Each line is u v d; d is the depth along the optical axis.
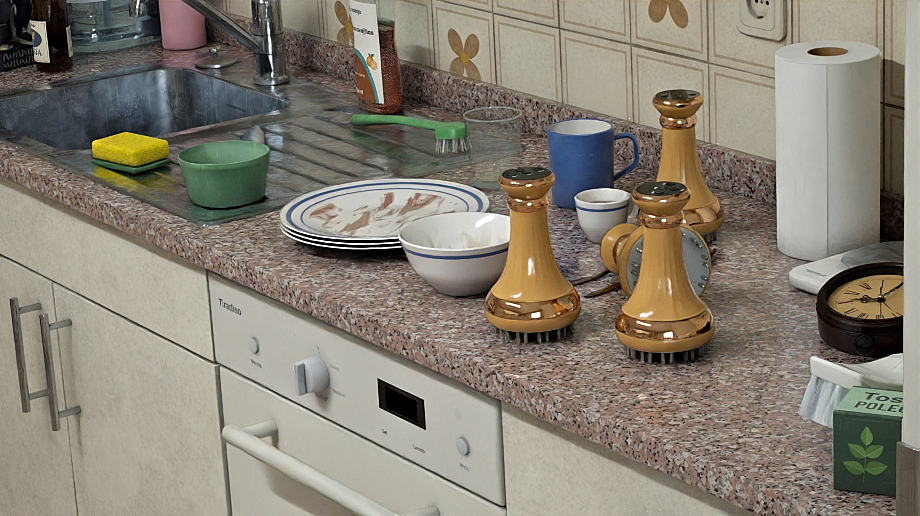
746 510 2.093
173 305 2.949
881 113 2.677
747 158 2.854
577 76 3.131
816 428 2.153
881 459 1.992
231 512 2.957
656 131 2.996
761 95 2.838
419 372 2.495
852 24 2.684
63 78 3.686
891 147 2.675
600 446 2.256
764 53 2.817
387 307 2.543
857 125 2.573
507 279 2.412
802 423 2.166
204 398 2.934
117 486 3.213
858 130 2.575
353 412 2.630
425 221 2.624
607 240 2.584
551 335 2.430
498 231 2.620
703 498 2.141
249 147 3.021
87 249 3.124
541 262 2.402
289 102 3.453
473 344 2.416
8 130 3.372
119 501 3.218
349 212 2.838
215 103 3.639
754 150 2.870
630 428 2.176
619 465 2.237
